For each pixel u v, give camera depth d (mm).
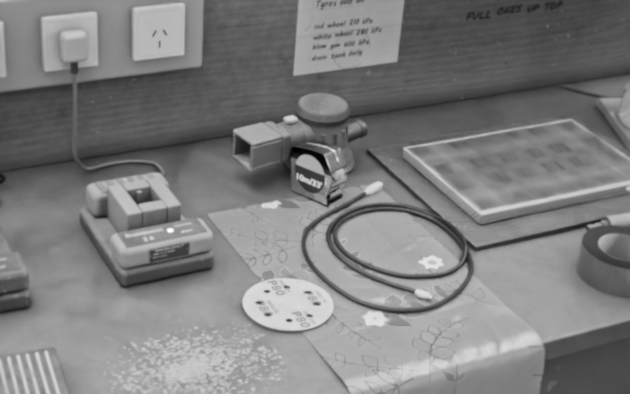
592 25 2366
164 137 2033
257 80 2065
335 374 1533
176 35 1869
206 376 1510
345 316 1644
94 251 1742
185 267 1697
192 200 1892
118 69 1865
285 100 2112
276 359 1551
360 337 1603
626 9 2388
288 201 1908
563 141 2110
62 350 1534
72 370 1500
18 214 1815
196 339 1574
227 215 1858
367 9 2100
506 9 2245
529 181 1971
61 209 1838
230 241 1792
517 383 1622
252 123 2103
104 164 1960
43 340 1549
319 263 1757
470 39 2240
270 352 1563
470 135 2151
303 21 2051
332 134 1960
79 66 1818
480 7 2215
